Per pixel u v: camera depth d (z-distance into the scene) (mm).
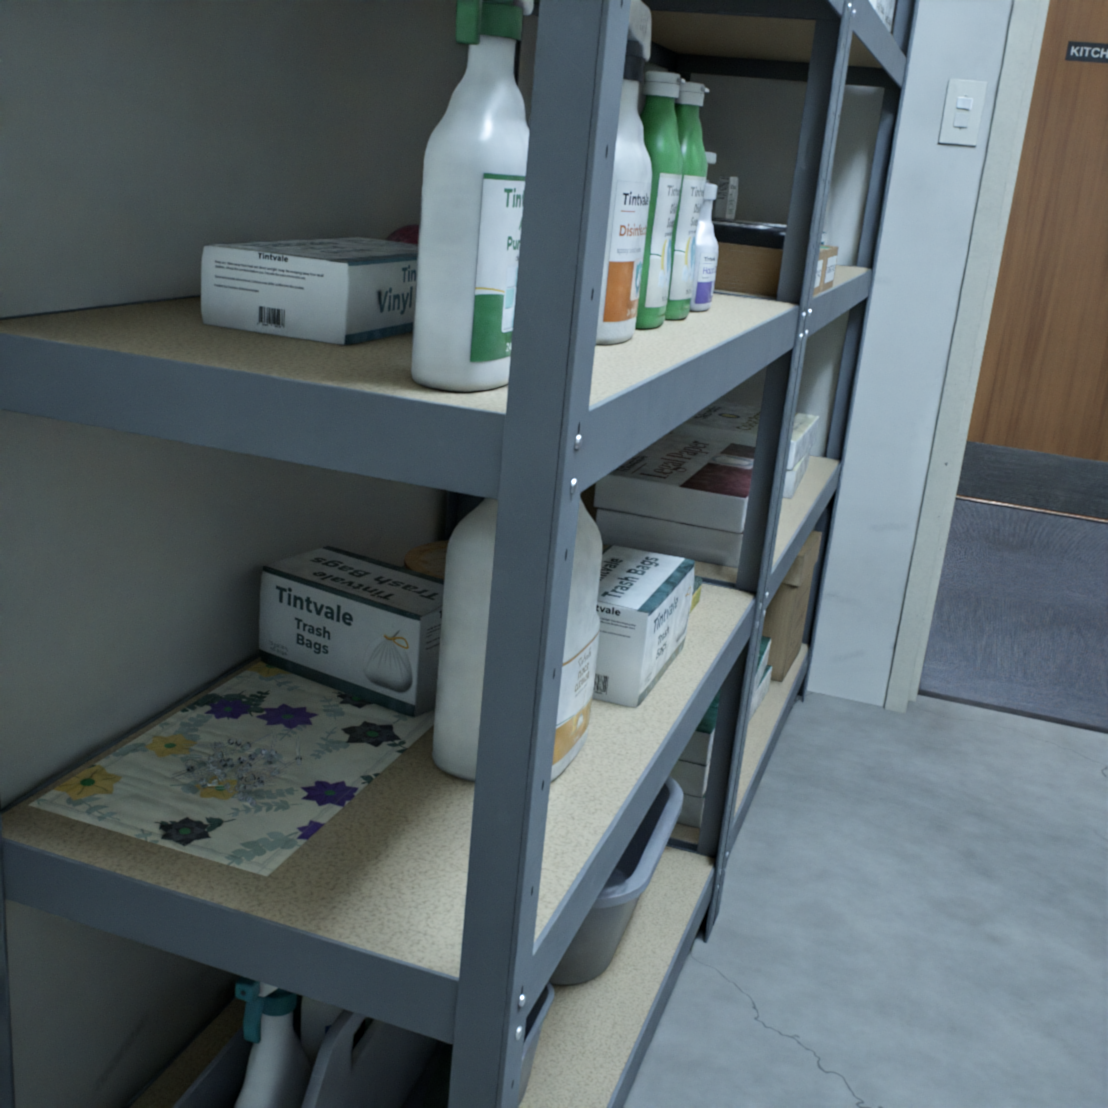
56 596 1021
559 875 961
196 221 1107
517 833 776
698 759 1824
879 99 2374
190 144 1079
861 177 2419
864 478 2562
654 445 2000
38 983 1090
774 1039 1597
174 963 1303
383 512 1590
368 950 847
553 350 690
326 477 1428
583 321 690
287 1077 1072
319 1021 1158
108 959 1186
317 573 1257
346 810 1024
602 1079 1325
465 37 711
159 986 1282
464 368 758
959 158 2353
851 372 2480
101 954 1173
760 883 1951
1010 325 4371
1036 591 3574
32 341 810
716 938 1799
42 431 970
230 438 778
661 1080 1506
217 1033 1338
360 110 1347
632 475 1791
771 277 1615
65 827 960
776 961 1759
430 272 746
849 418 2470
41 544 992
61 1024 1132
